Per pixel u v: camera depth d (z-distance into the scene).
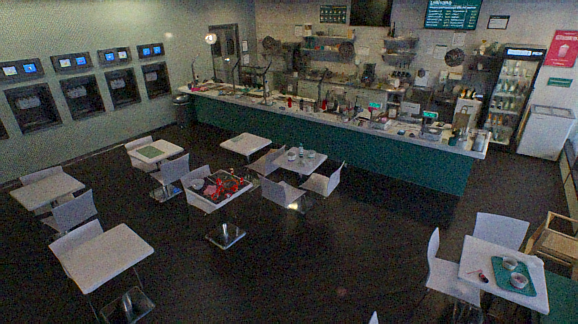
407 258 3.574
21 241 3.895
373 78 7.398
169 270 3.450
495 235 3.077
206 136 6.844
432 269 2.880
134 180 4.885
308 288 3.216
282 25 8.407
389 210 4.386
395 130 4.768
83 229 2.960
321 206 4.487
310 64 8.284
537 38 5.526
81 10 5.272
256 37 9.060
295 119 5.717
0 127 4.776
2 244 3.850
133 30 6.078
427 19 6.334
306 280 3.308
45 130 5.290
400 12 6.626
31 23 4.774
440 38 6.385
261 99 6.328
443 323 2.856
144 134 6.857
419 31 6.557
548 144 5.535
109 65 5.877
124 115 6.371
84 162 5.792
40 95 5.331
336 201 4.594
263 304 3.053
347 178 5.180
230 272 3.416
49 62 5.089
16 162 5.070
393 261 3.535
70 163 5.748
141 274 3.404
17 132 4.978
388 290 3.185
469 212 4.327
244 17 8.456
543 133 5.514
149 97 6.714
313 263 3.520
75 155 5.789
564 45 5.354
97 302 3.093
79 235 2.933
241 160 5.802
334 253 3.655
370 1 6.827
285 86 8.313
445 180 4.543
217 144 6.457
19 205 4.586
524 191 4.781
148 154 4.359
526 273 2.409
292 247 3.750
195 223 4.173
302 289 3.206
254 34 8.958
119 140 6.420
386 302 3.059
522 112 5.545
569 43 5.308
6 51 4.619
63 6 5.051
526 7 5.450
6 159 4.952
